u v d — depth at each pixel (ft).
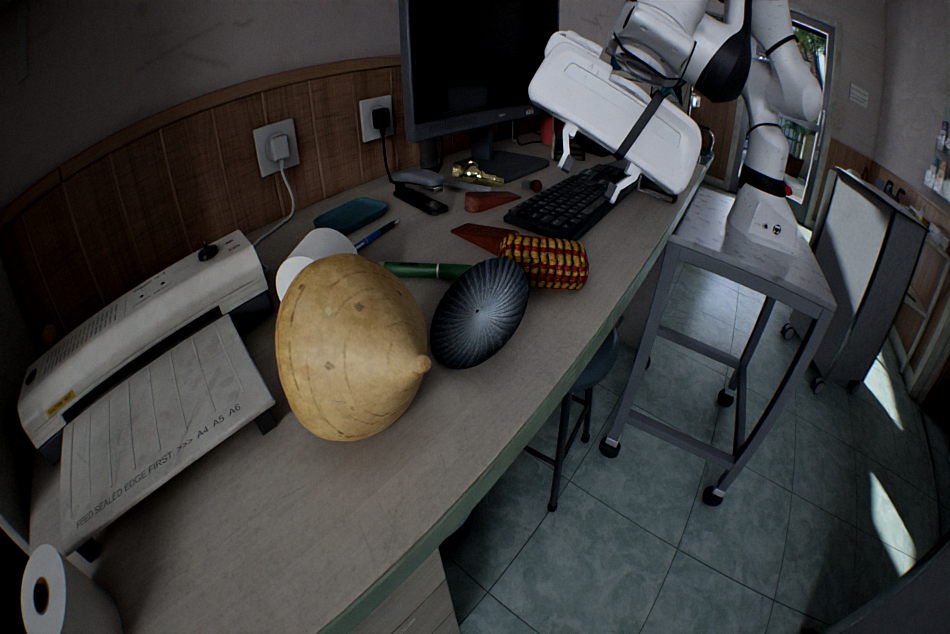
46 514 0.403
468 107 2.174
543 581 2.497
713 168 10.979
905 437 2.299
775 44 1.410
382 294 0.719
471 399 0.948
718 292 5.727
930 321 2.450
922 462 1.776
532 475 3.334
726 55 0.964
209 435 0.685
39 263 0.830
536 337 1.137
